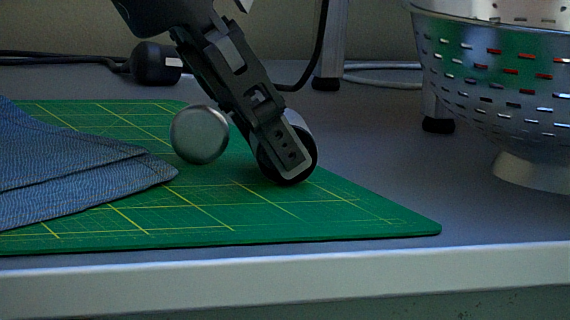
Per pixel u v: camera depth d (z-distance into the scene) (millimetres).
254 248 808
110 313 760
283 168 941
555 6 1184
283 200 913
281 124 928
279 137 931
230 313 834
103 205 867
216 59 889
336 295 815
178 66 1352
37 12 1489
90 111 1176
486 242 859
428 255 835
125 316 807
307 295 807
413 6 1024
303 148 941
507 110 968
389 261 825
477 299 905
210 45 891
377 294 826
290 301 804
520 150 1014
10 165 864
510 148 1031
